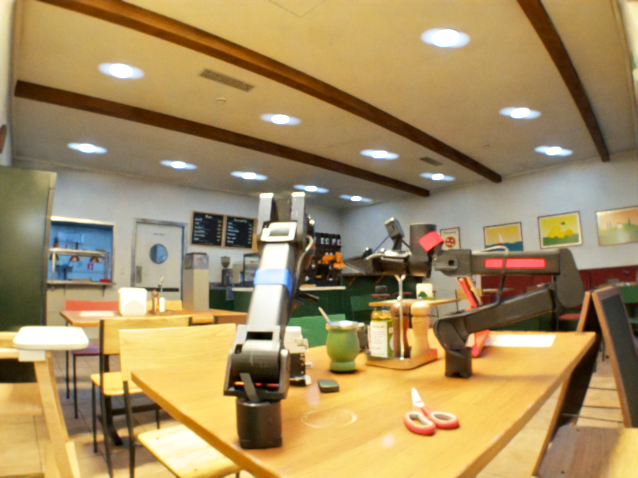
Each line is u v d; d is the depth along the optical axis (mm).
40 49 2537
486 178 6953
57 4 1941
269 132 4742
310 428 493
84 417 2126
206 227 7160
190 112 4049
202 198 7232
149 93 3536
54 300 5107
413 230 817
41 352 925
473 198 7194
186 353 1255
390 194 8280
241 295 5295
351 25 2655
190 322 1735
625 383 1213
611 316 1350
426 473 345
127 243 6091
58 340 1087
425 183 7353
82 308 2609
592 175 5504
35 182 2876
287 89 3650
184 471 833
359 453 407
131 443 1002
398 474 348
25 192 2806
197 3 2322
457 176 6839
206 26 2588
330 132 4790
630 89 3142
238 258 7643
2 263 2607
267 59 3047
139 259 6259
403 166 6251
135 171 6104
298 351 735
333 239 9426
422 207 8077
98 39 2562
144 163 5716
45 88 3104
